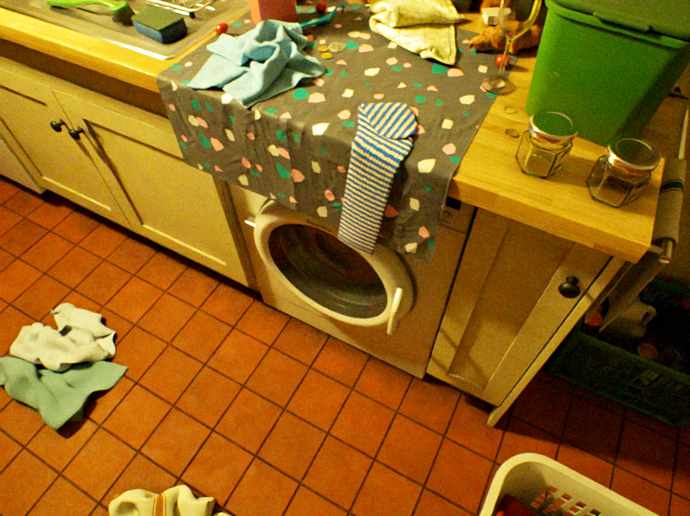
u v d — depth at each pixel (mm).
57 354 1434
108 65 896
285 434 1339
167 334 1538
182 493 1201
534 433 1337
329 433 1343
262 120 786
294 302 1460
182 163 1128
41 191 1785
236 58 864
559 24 629
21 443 1325
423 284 1041
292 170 842
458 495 1240
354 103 792
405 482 1260
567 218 633
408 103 791
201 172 1099
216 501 1233
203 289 1645
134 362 1477
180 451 1311
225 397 1407
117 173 1353
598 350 1252
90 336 1500
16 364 1375
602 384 1356
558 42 646
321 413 1376
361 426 1352
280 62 808
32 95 1239
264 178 907
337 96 804
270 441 1327
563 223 642
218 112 826
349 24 961
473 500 1232
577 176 682
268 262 1235
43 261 1724
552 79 690
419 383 1431
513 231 764
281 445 1321
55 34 947
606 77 642
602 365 1284
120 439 1335
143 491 1182
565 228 647
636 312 1339
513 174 685
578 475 1029
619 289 926
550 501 1129
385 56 883
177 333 1541
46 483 1259
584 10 592
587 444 1317
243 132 833
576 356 1317
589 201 651
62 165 1518
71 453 1308
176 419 1366
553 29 640
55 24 971
